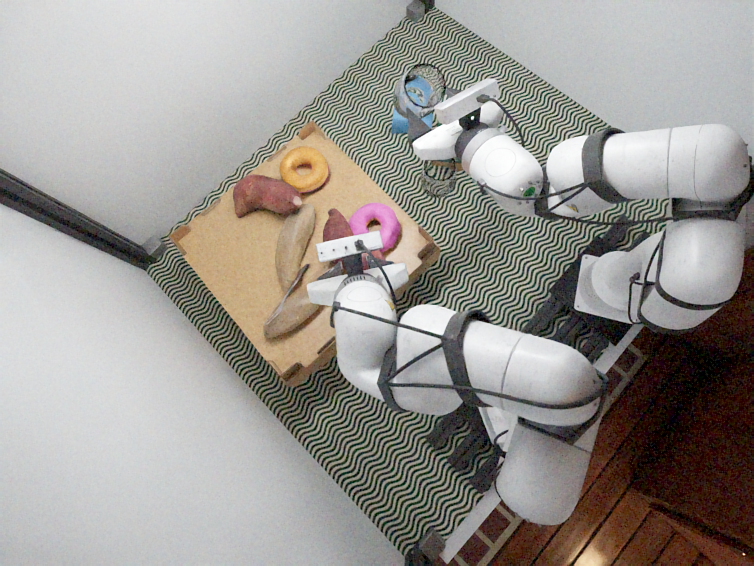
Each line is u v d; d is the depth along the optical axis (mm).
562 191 515
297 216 846
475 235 1037
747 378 1470
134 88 766
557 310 945
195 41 793
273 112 1091
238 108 991
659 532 1581
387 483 902
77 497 337
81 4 614
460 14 1184
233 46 864
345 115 1155
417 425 930
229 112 979
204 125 949
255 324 844
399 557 836
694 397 1664
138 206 965
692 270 489
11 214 683
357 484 906
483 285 1003
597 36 934
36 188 750
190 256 893
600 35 927
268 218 904
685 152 452
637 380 1733
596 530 1604
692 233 498
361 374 520
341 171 922
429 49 1195
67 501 326
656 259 687
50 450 354
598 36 932
